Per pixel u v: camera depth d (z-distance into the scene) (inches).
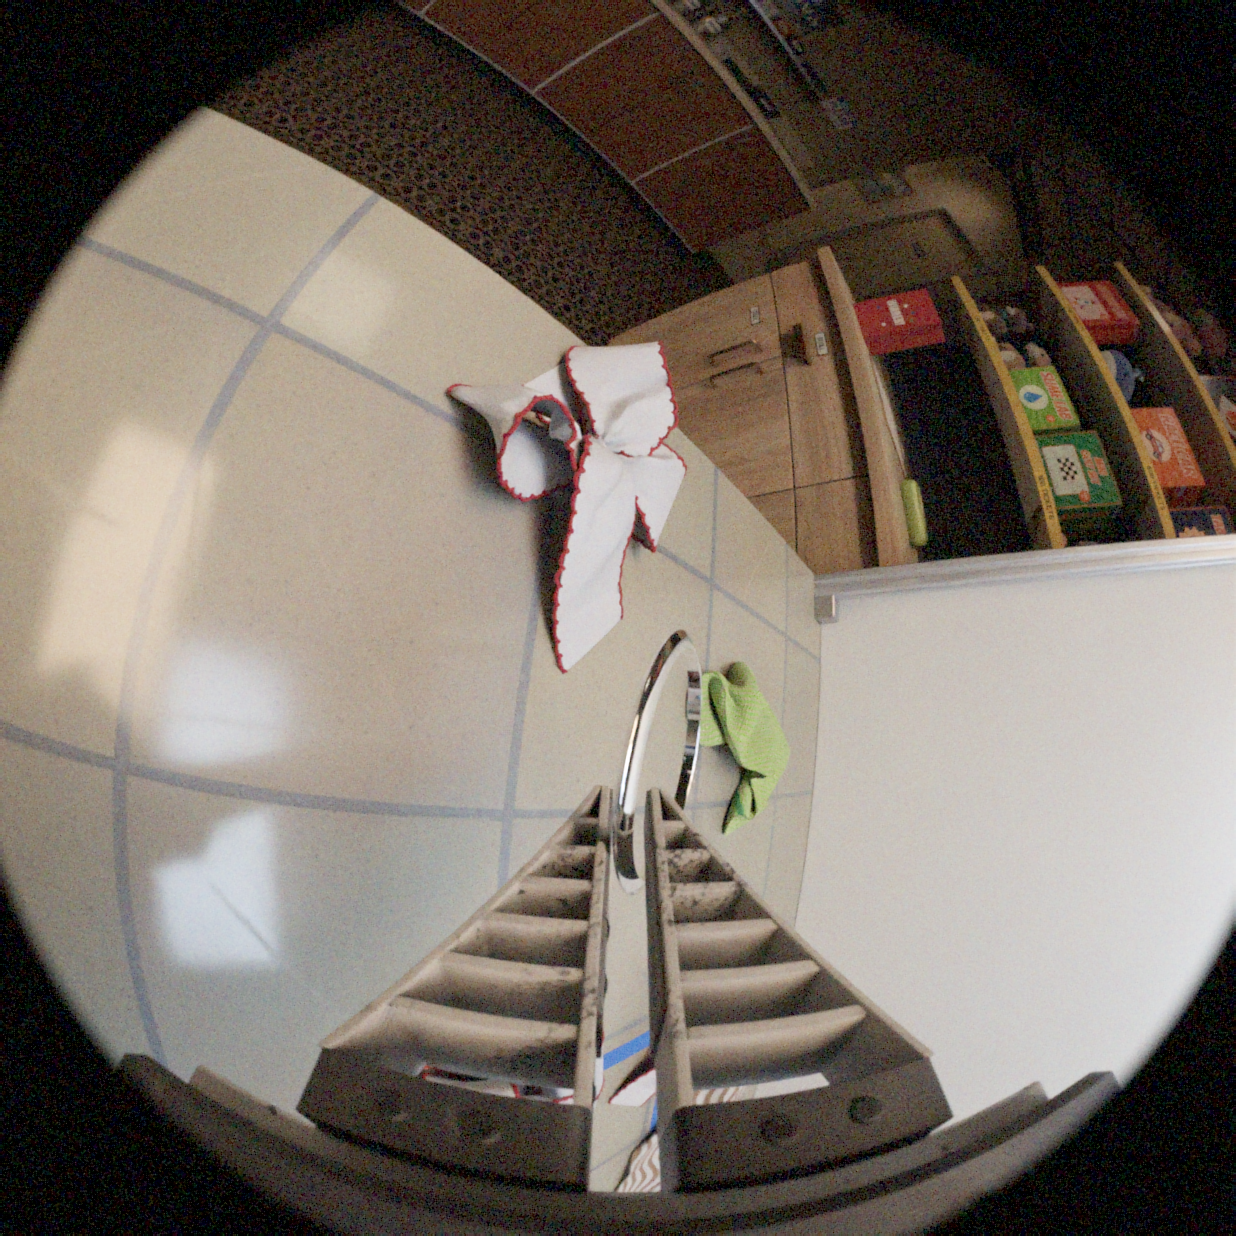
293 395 5.52
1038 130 31.91
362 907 5.85
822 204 134.61
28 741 2.22
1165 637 11.97
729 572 16.02
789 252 142.35
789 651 20.16
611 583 10.81
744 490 38.29
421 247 7.08
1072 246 58.22
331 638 6.12
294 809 5.35
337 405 6.14
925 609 20.91
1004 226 82.63
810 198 62.63
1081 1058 7.89
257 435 5.12
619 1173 8.96
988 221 86.65
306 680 5.76
